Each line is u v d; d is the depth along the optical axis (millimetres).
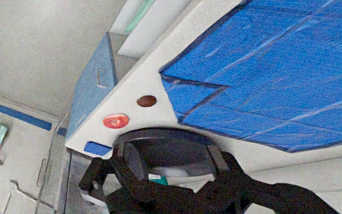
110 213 120
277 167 455
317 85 303
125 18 878
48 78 1596
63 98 1711
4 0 1213
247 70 330
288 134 378
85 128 715
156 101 463
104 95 615
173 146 531
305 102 328
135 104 510
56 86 1628
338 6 235
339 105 309
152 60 396
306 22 257
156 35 625
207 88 384
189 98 418
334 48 264
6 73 1824
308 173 403
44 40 1310
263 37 289
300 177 412
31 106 2087
